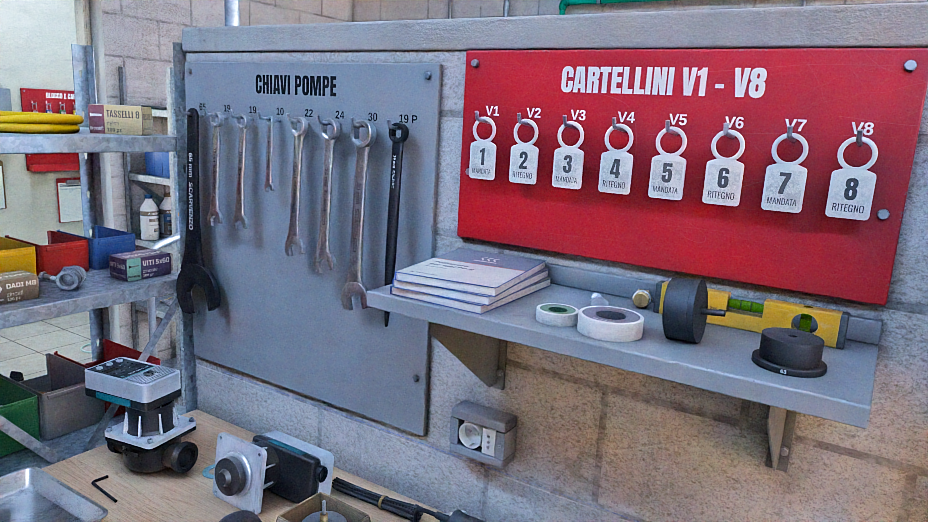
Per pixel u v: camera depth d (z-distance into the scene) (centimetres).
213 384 157.7
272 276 139.5
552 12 395.4
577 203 101.2
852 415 64.9
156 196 368.8
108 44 334.6
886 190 80.0
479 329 86.4
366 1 465.7
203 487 129.3
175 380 133.2
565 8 384.5
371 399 129.7
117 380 128.9
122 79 340.1
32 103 480.2
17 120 130.9
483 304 87.2
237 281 145.7
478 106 107.7
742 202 88.8
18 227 489.0
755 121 86.5
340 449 138.1
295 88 128.2
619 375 103.0
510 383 113.7
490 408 115.9
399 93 115.5
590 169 99.3
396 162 113.9
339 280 129.6
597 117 97.5
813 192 84.2
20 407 141.4
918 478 83.7
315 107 126.2
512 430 112.8
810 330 86.7
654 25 92.0
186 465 133.0
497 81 105.2
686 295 77.7
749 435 93.9
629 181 93.9
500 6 412.5
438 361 121.2
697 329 79.2
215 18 382.9
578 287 103.1
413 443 127.3
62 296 136.8
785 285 87.5
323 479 123.7
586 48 97.6
